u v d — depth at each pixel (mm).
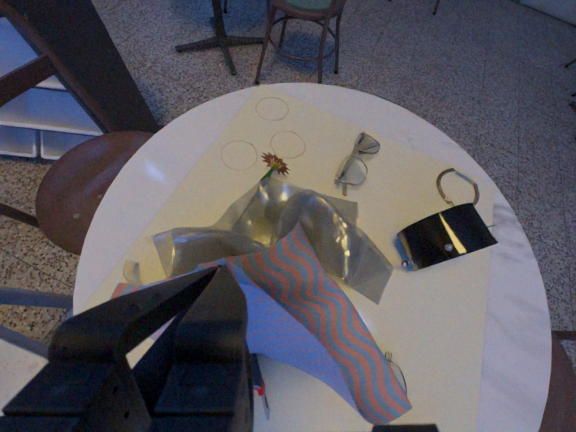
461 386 284
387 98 1606
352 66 1698
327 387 267
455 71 1840
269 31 1239
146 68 1439
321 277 266
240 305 80
